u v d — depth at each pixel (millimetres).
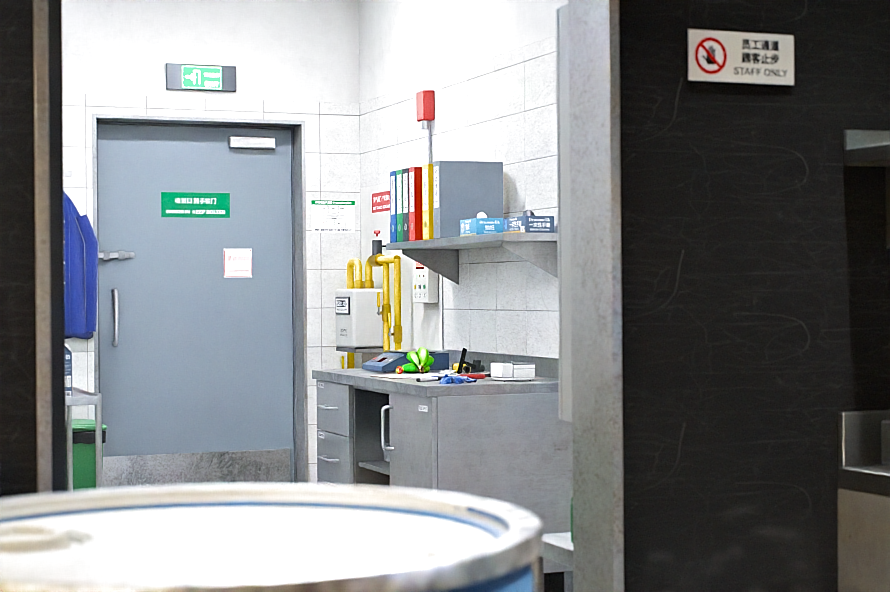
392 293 8009
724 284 2894
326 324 8416
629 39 2823
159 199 8229
